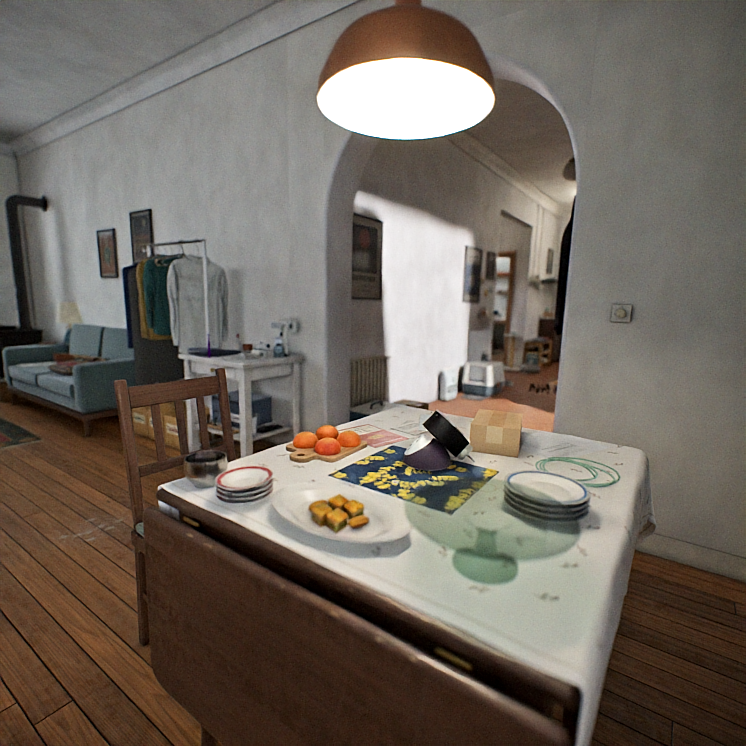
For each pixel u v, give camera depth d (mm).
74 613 1639
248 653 795
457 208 5239
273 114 3158
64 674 1376
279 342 3306
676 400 1988
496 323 11893
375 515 877
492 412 1425
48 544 2084
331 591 746
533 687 520
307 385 3315
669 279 1944
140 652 1468
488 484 1063
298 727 735
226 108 3430
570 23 2034
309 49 2902
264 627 758
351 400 3857
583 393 2209
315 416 3309
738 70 1729
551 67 2102
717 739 1220
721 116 1775
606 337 2117
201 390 1578
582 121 2057
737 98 1741
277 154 3186
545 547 793
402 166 4187
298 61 2967
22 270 5425
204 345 3504
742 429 1866
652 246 1965
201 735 1115
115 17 3062
